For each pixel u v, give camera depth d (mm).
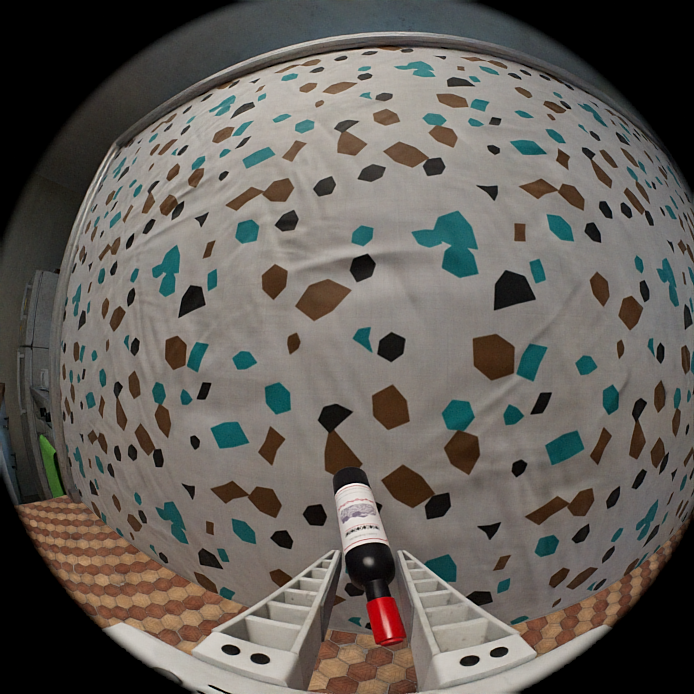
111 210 337
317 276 247
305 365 244
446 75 234
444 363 223
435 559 213
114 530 301
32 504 161
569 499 192
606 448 187
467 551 208
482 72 225
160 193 303
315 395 241
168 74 499
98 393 307
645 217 177
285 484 242
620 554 159
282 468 243
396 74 247
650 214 174
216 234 272
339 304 241
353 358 237
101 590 131
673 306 168
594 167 195
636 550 149
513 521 202
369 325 236
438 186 231
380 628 69
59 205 887
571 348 202
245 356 255
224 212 273
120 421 292
